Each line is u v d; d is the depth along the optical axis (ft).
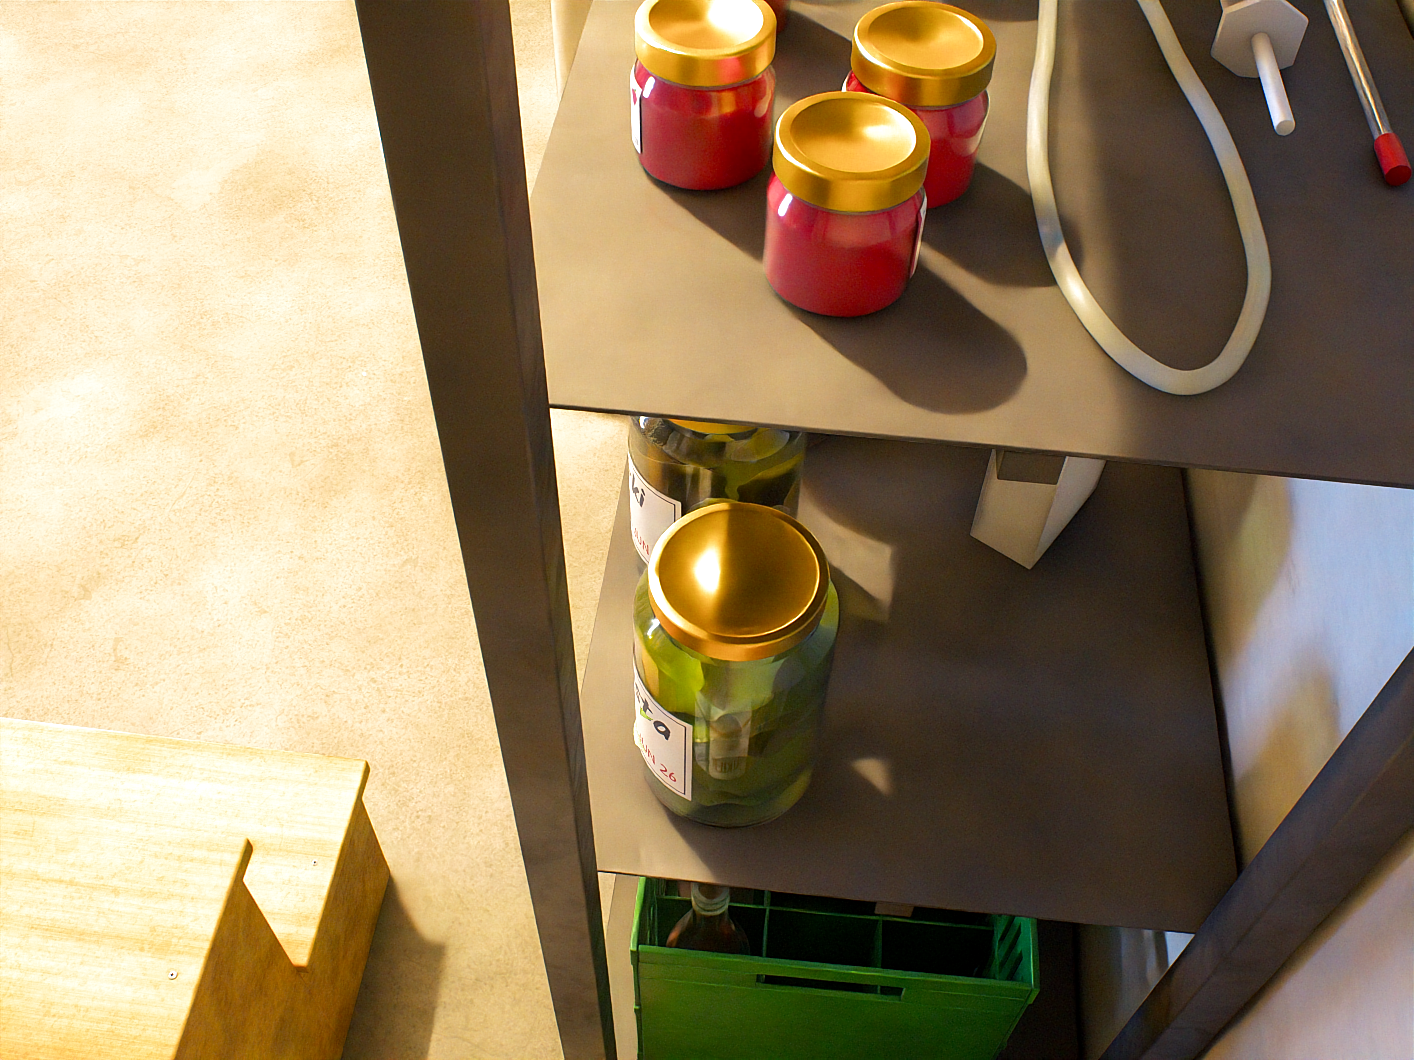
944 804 2.915
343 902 4.214
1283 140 2.128
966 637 3.190
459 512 1.736
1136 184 2.045
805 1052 3.695
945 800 2.921
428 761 5.024
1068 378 1.778
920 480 3.494
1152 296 1.884
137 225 6.941
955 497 3.460
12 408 6.113
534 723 2.132
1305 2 2.399
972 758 2.987
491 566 1.820
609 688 3.084
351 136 7.446
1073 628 3.211
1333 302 1.886
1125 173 2.062
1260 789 2.815
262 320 6.503
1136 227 1.980
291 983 3.783
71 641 5.324
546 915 2.725
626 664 3.126
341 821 4.079
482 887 4.717
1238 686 3.013
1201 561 3.370
